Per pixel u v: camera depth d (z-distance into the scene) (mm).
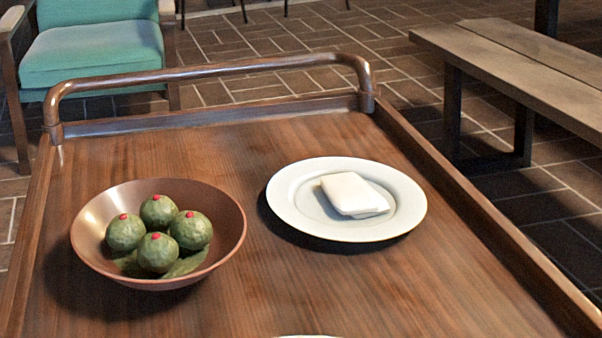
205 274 531
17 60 3687
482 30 1937
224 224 603
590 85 1482
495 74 1619
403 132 751
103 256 596
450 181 640
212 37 3621
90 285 586
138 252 561
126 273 570
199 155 798
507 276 517
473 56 1753
